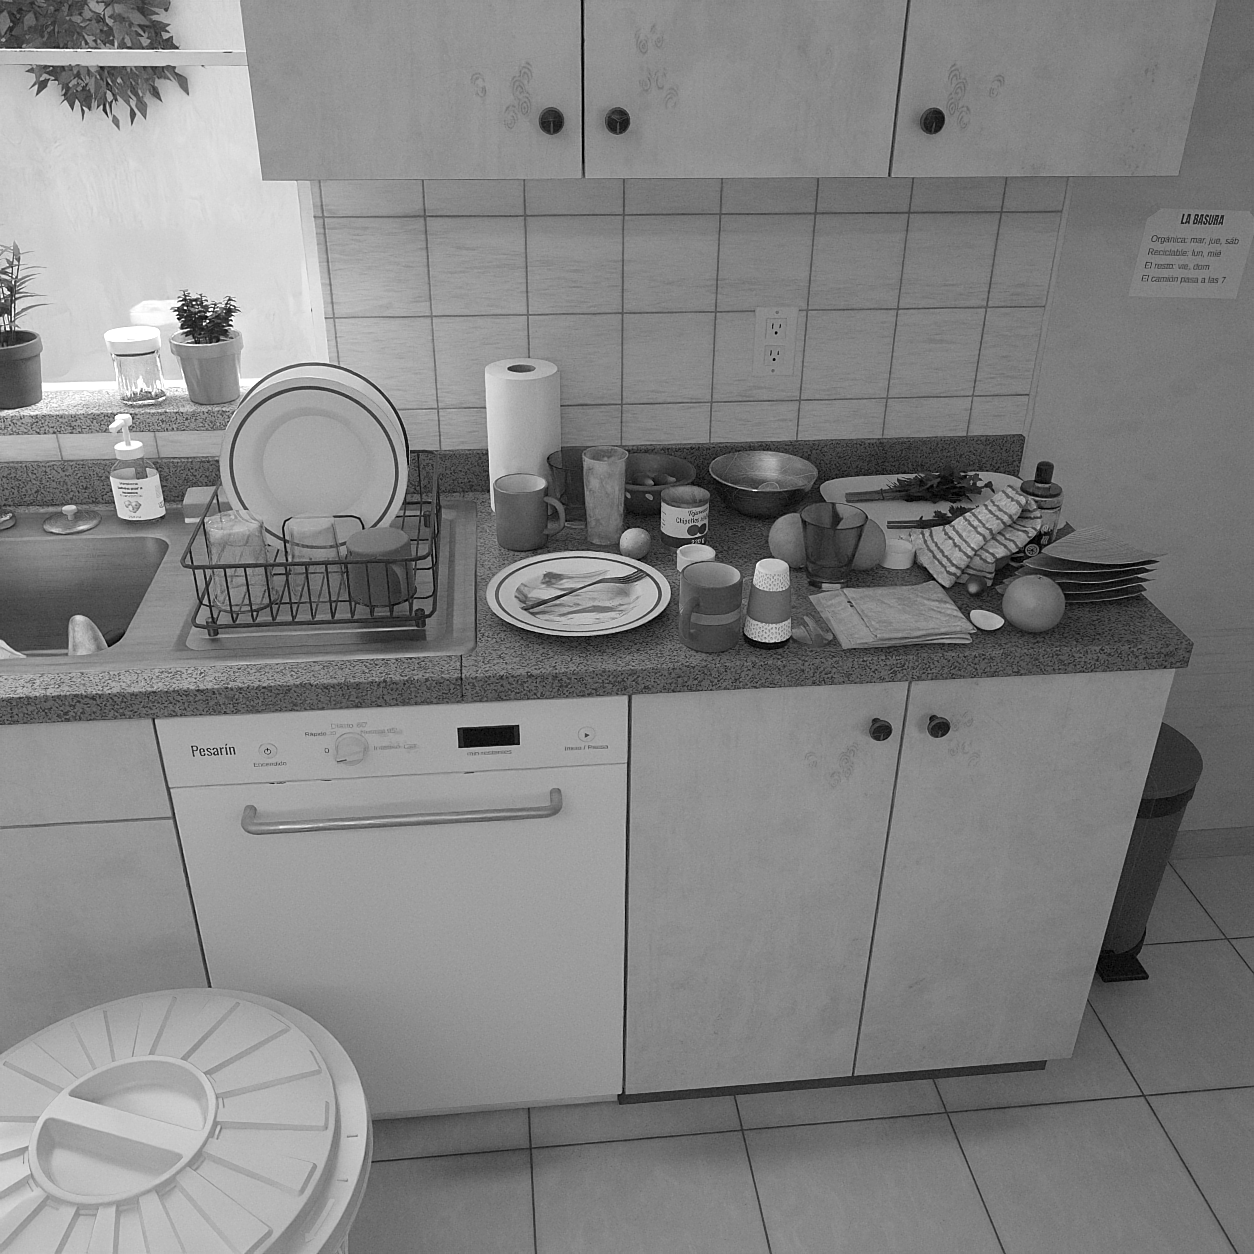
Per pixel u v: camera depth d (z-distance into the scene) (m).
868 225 1.912
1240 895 2.544
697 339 1.971
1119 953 2.320
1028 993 1.939
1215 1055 2.169
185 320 1.912
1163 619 1.672
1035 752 1.703
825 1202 1.903
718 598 1.536
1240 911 2.501
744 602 1.700
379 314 1.896
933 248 1.941
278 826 1.559
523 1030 1.848
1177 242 1.984
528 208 1.844
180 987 1.739
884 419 2.074
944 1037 1.967
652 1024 1.880
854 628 1.619
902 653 1.581
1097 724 1.691
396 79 1.445
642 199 1.856
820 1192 1.919
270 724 1.536
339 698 1.512
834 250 1.926
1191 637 2.370
